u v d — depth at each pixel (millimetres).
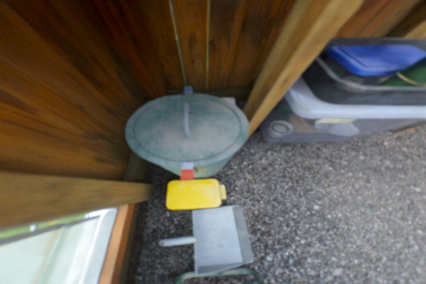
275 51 217
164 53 579
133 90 611
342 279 422
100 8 364
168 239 433
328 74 322
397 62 360
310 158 655
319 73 369
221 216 510
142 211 537
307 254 455
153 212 520
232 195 562
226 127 302
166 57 597
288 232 489
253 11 454
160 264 440
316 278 426
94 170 365
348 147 695
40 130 248
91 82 374
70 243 264
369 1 441
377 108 371
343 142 714
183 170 236
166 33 506
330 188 579
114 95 472
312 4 144
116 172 456
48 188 188
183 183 506
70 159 301
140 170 546
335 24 144
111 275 298
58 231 249
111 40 441
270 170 621
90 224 316
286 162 648
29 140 232
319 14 137
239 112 324
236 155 666
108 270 302
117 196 334
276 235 482
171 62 622
